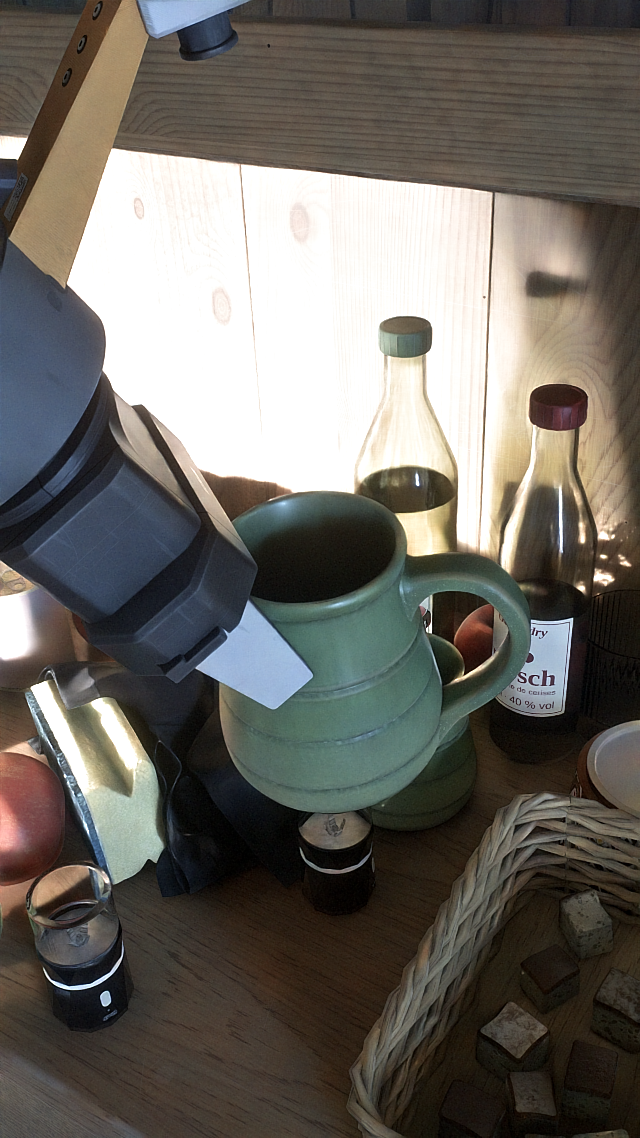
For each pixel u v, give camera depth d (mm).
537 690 759
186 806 743
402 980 564
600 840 681
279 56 466
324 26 449
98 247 979
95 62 294
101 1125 600
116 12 289
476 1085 591
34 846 687
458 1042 612
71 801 723
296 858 726
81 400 322
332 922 693
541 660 745
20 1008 652
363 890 692
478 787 785
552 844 677
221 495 1048
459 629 859
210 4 293
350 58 449
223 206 886
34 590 855
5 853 680
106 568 348
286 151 485
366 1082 520
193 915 702
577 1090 558
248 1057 619
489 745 820
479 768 800
